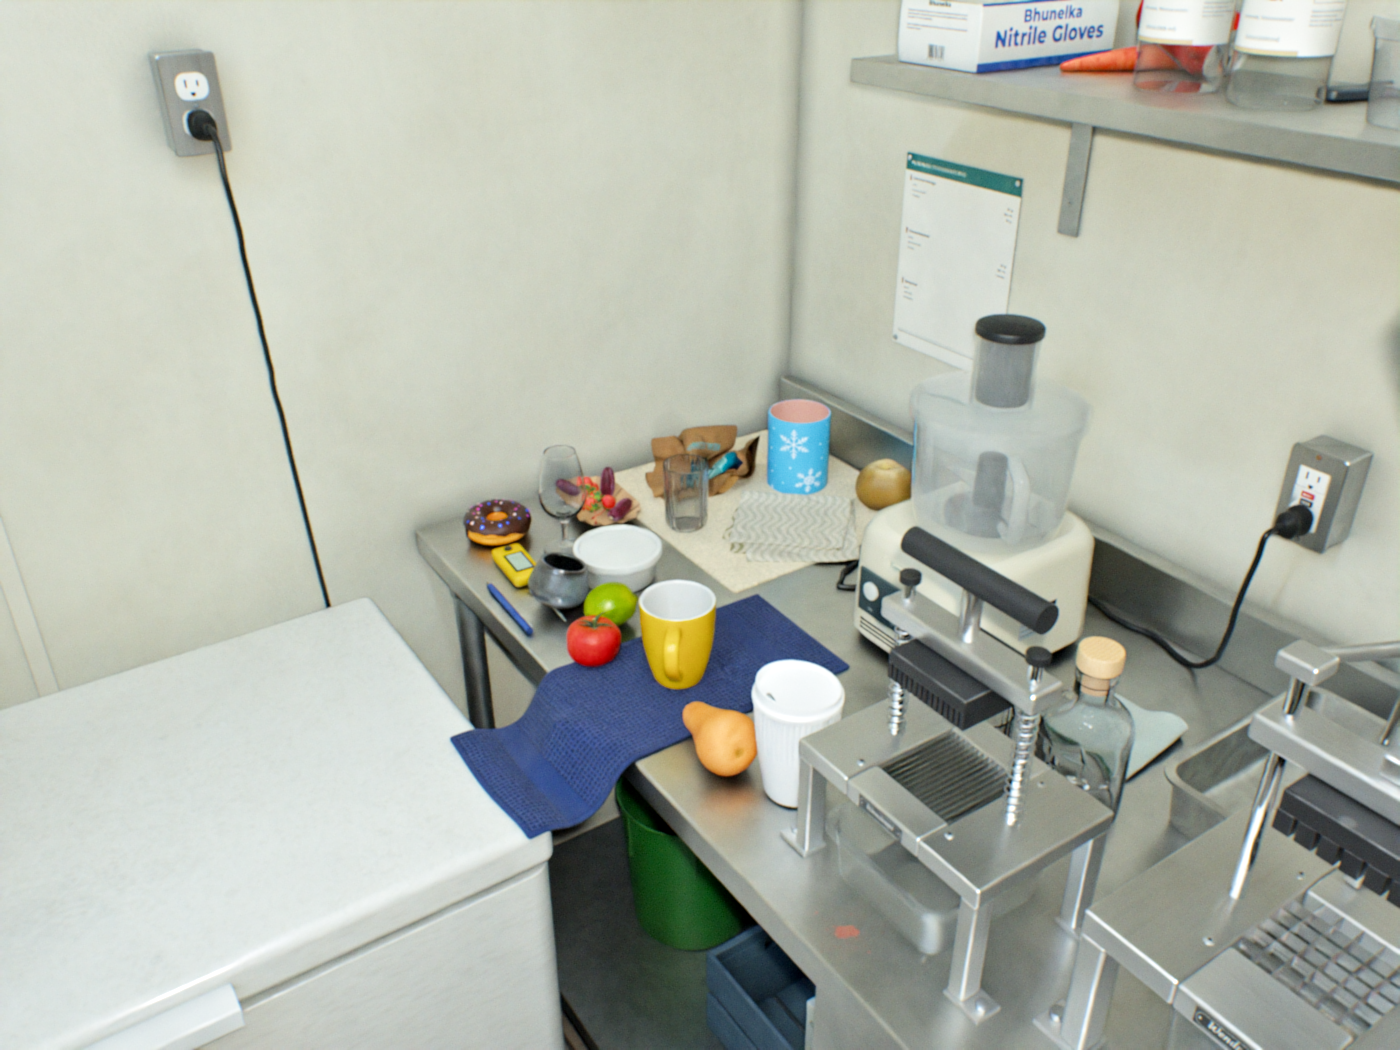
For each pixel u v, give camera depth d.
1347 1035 0.782
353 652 1.511
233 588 1.610
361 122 1.454
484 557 1.644
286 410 1.550
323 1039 1.178
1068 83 1.131
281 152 1.416
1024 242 1.514
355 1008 1.186
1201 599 1.396
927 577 1.309
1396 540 1.211
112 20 1.264
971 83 1.171
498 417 1.737
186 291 1.419
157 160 1.344
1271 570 1.343
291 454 1.473
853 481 1.839
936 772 1.041
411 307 1.590
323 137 1.436
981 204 1.555
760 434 1.999
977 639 0.960
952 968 0.975
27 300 1.327
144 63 1.297
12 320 1.327
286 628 1.561
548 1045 1.386
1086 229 1.427
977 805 1.008
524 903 1.263
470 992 1.272
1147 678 1.384
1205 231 1.295
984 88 1.159
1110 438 1.484
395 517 1.707
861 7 1.642
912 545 0.974
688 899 1.838
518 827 1.227
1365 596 1.256
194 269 1.414
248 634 1.548
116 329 1.392
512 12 1.504
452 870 1.182
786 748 1.141
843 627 1.483
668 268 1.799
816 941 1.042
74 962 1.076
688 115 1.710
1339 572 1.274
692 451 1.802
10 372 1.347
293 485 1.598
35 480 1.410
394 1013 1.220
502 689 1.954
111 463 1.451
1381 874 0.732
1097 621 1.492
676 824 1.208
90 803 1.264
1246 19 0.976
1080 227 1.434
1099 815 0.989
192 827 1.230
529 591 1.564
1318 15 0.942
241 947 1.090
